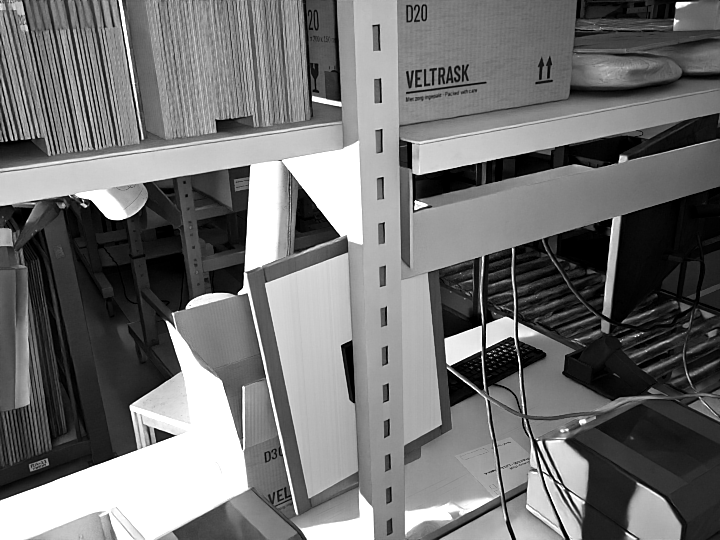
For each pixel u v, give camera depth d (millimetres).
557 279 3292
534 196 893
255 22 654
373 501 858
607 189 971
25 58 560
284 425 801
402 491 882
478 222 852
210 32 635
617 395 1669
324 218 4370
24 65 561
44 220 1144
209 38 636
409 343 873
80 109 596
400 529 902
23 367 1113
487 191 879
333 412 837
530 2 824
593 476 910
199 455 1501
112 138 618
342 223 803
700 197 1336
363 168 702
